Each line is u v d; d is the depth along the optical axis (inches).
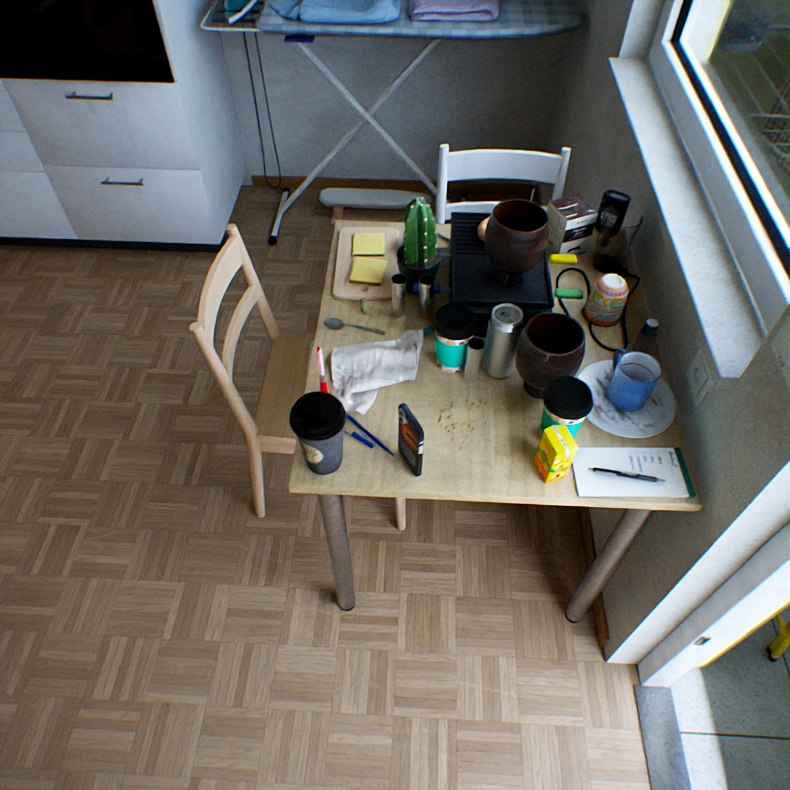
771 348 37.85
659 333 55.44
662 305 55.03
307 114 108.36
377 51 99.68
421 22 82.30
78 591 70.75
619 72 68.40
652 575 54.70
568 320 47.36
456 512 77.06
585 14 86.79
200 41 89.87
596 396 50.21
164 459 81.65
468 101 105.17
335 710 63.27
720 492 43.33
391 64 101.13
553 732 62.11
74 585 71.18
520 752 61.02
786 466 36.01
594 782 59.49
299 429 41.42
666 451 47.05
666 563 51.86
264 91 101.85
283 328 96.40
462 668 65.80
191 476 80.08
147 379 90.00
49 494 78.40
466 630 68.23
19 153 91.44
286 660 66.23
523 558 73.39
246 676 65.23
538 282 53.44
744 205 48.42
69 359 92.31
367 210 114.33
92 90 83.56
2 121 87.67
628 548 53.69
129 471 80.50
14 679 64.97
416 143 111.50
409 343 53.41
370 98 105.62
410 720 62.73
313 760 60.53
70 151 90.77
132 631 68.03
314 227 111.94
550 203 59.01
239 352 93.30
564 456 42.63
